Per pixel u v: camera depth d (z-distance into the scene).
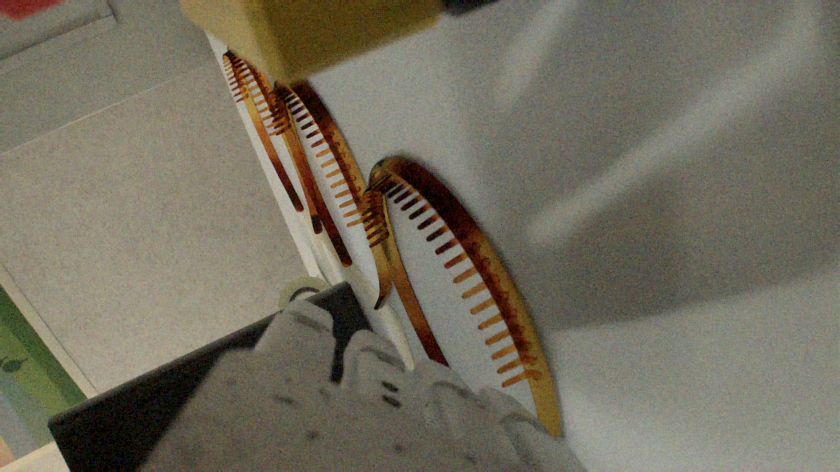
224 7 0.071
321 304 0.457
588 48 0.100
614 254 0.122
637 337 0.129
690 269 0.103
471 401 0.142
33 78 0.556
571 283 0.145
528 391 0.209
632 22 0.089
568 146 0.120
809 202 0.075
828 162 0.070
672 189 0.098
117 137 1.177
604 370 0.150
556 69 0.111
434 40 0.150
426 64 0.161
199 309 1.422
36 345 1.263
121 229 1.256
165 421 0.416
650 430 0.142
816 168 0.072
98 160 1.177
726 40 0.075
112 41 0.578
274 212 1.412
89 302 1.286
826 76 0.065
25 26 0.535
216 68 1.215
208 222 1.345
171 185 1.270
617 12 0.090
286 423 0.065
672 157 0.095
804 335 0.086
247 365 0.073
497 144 0.146
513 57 0.122
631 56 0.092
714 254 0.096
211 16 0.084
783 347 0.091
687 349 0.114
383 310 0.386
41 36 0.545
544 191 0.136
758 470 0.110
